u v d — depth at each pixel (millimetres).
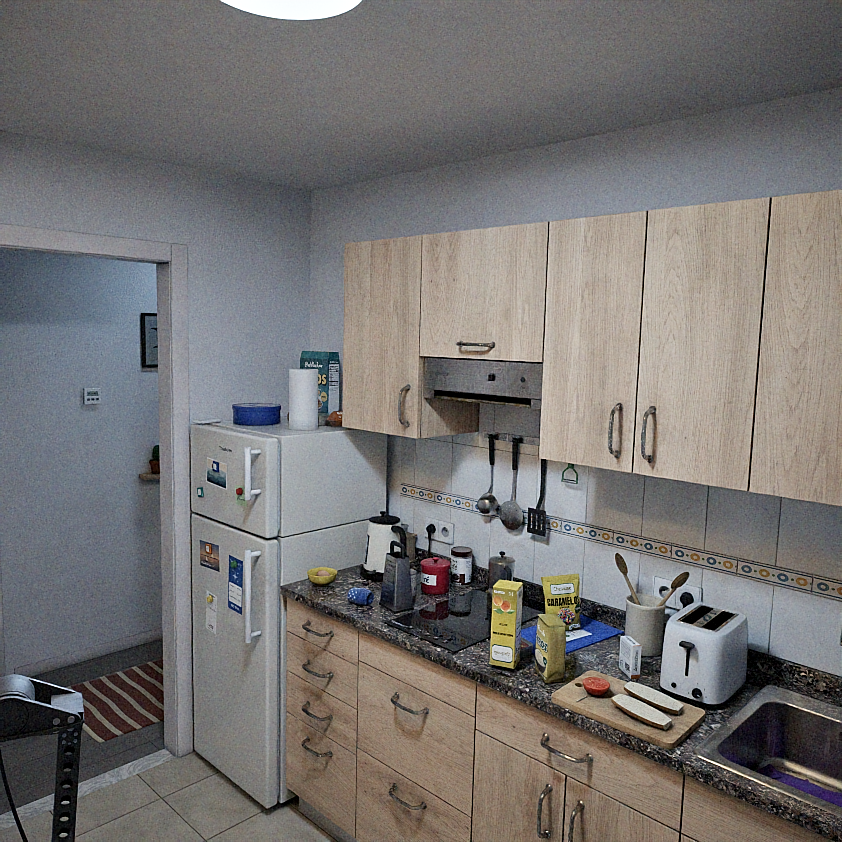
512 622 1983
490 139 2392
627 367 1927
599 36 1563
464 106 2058
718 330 1754
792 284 1633
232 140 2485
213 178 2983
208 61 1764
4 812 2742
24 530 3724
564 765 1846
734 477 1750
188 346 2962
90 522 3959
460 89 1918
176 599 3036
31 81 1940
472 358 2296
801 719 1842
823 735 1807
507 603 1983
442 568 2581
